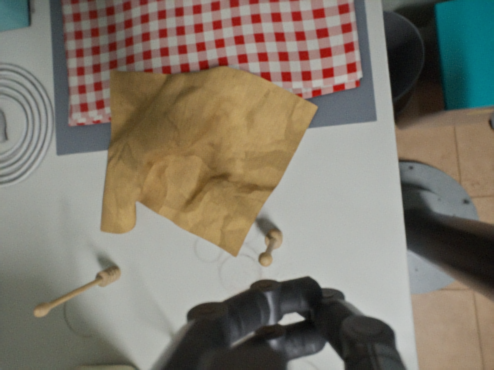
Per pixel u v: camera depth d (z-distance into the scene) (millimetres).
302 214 319
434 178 1080
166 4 348
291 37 318
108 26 360
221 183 327
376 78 310
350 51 306
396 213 301
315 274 314
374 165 307
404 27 849
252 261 327
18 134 393
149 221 352
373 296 302
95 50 361
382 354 89
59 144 374
